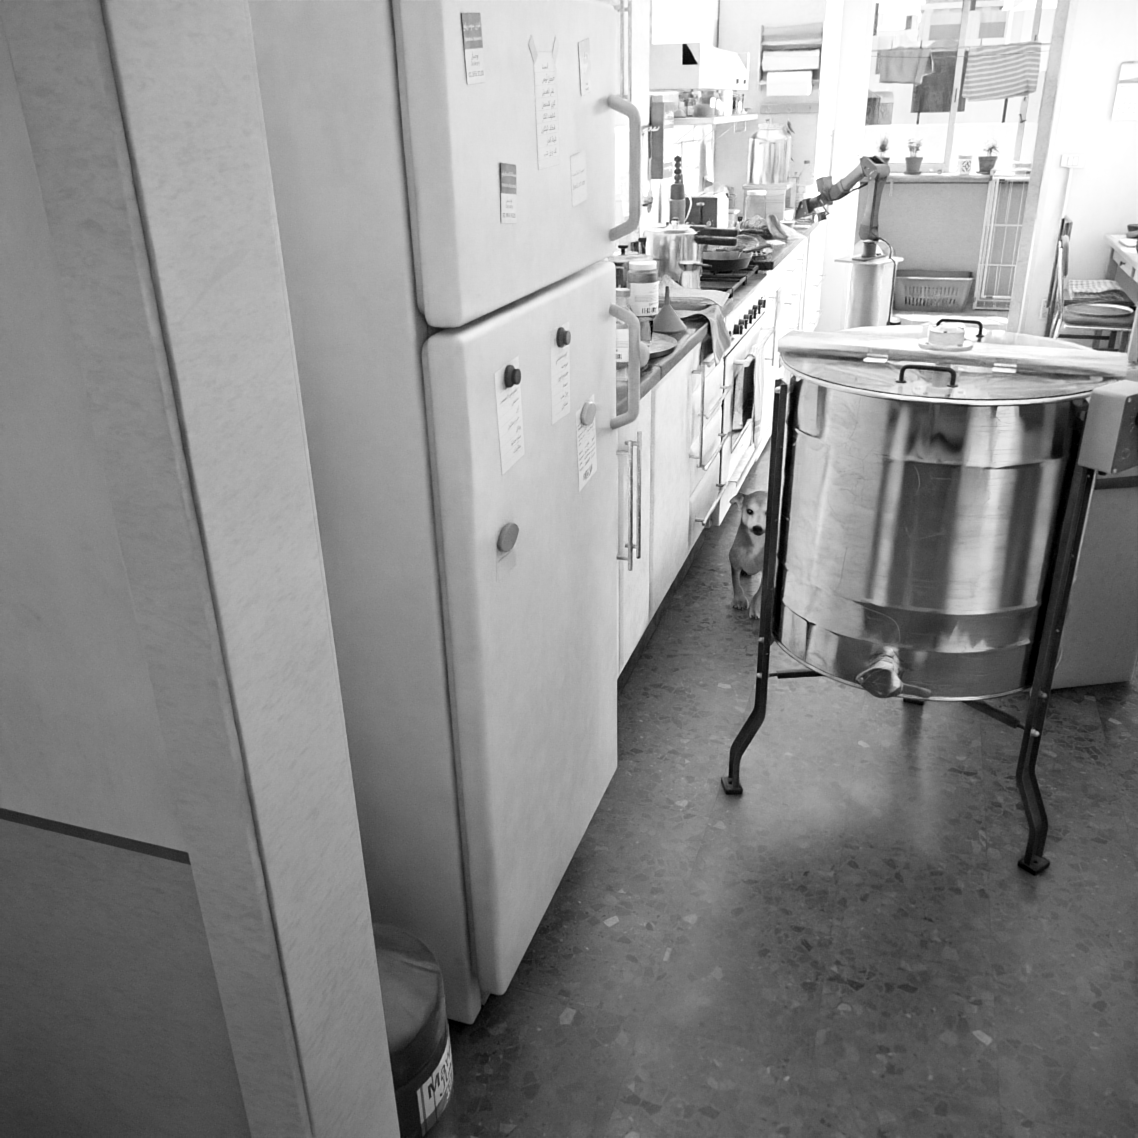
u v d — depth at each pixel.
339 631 1.522
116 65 0.623
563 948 1.990
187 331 0.708
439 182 1.196
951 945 1.975
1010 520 1.857
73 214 0.662
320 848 0.964
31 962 1.064
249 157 0.750
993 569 1.895
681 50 3.190
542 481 1.618
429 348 1.289
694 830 2.304
